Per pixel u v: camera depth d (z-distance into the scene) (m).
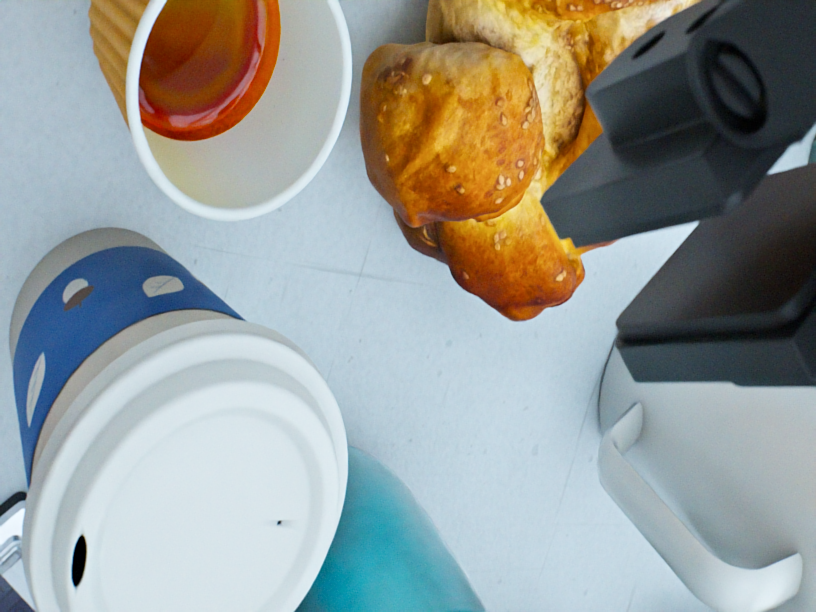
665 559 0.422
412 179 0.349
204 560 0.284
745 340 0.130
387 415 0.438
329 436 0.294
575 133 0.385
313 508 0.300
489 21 0.354
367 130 0.350
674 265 0.158
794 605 0.420
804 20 0.101
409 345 0.433
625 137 0.142
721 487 0.448
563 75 0.375
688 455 0.463
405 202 0.356
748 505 0.437
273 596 0.302
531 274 0.388
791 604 0.422
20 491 0.354
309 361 0.295
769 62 0.107
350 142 0.387
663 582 0.595
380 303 0.418
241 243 0.374
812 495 0.418
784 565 0.410
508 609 0.523
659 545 0.423
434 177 0.347
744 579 0.400
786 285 0.128
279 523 0.296
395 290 0.420
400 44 0.356
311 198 0.385
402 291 0.422
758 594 0.401
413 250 0.419
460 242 0.381
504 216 0.377
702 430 0.459
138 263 0.317
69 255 0.327
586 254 0.477
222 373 0.271
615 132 0.143
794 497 0.423
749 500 0.436
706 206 0.122
